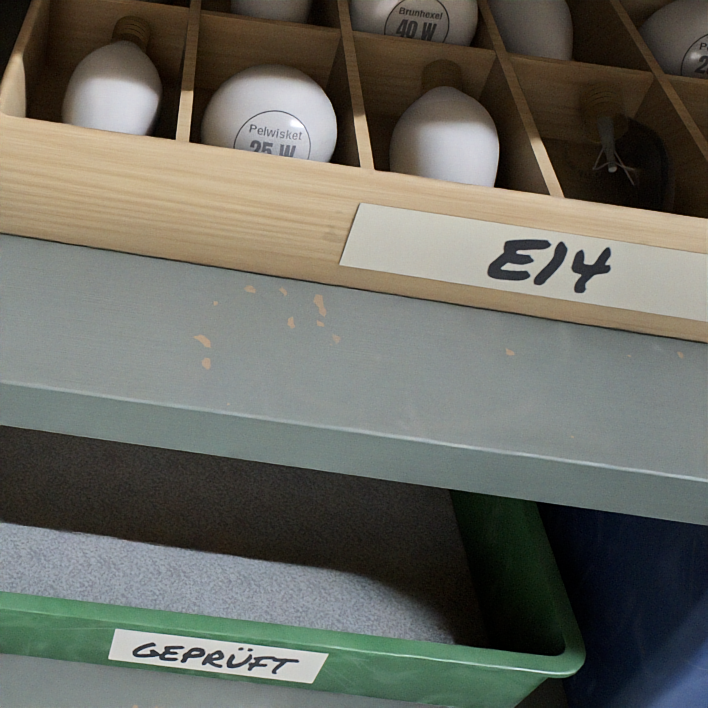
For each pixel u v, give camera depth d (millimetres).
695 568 416
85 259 324
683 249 294
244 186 304
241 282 321
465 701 497
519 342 310
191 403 281
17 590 528
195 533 563
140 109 337
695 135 342
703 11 390
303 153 320
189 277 321
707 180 328
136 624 462
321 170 296
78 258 324
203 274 323
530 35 402
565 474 279
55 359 290
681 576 425
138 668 505
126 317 305
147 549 553
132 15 388
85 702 496
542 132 393
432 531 576
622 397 295
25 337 296
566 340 312
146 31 375
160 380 287
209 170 302
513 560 528
